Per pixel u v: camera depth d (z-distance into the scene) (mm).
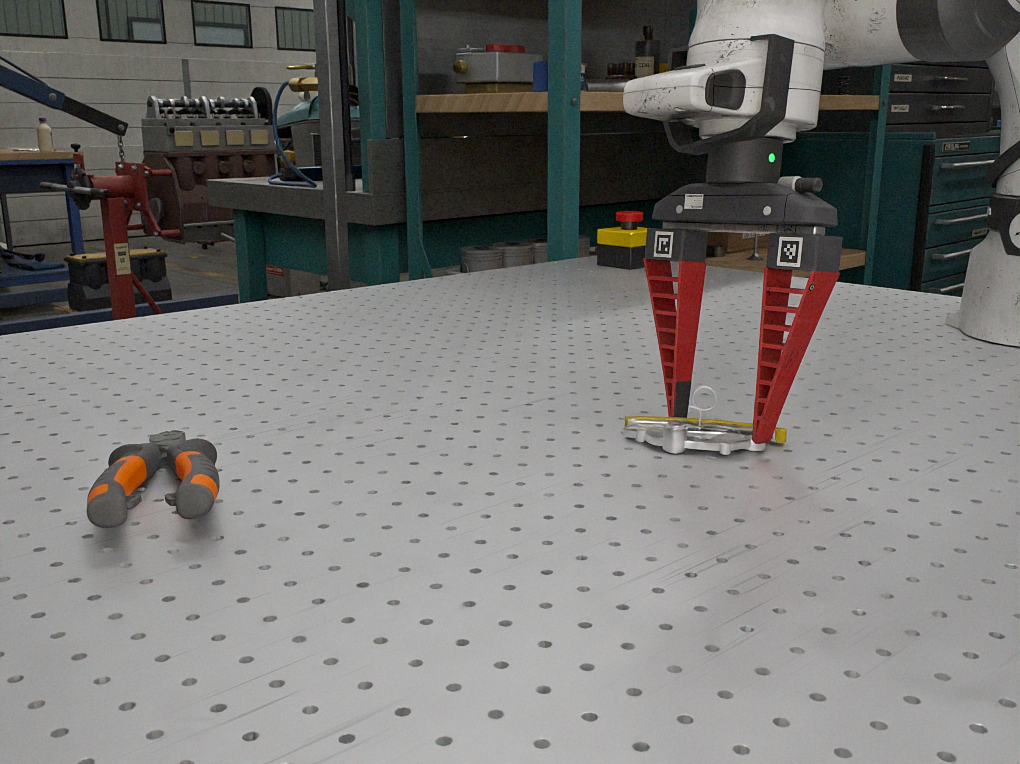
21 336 1054
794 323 636
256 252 2410
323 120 1813
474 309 1189
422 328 1084
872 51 677
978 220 2668
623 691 399
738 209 663
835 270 632
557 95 1645
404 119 1934
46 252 8120
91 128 8717
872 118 2405
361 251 2148
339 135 1811
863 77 2510
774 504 589
